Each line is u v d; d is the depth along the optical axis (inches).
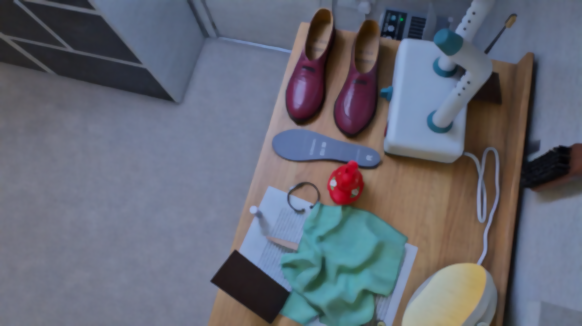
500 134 31.30
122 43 53.26
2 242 66.57
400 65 30.48
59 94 74.37
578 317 11.68
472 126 31.66
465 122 28.84
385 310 28.07
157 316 61.29
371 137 31.98
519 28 37.55
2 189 69.45
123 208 66.85
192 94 72.35
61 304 62.84
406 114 29.10
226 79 72.77
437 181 30.55
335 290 27.87
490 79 30.93
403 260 28.99
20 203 68.43
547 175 22.12
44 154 70.89
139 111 72.09
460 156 31.00
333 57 34.38
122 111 72.34
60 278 64.08
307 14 61.37
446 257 28.85
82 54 61.26
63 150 70.86
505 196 28.79
